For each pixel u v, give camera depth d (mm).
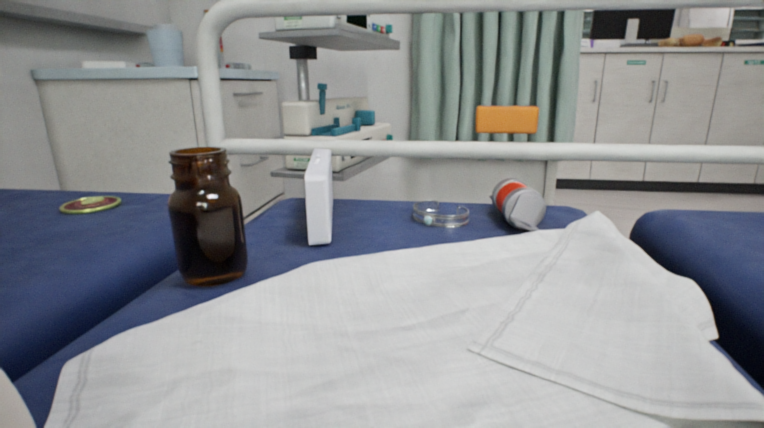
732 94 3055
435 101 1682
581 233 373
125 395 190
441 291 288
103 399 188
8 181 1224
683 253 396
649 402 184
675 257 403
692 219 444
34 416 183
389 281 298
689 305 264
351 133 971
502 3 503
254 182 1627
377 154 578
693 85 3072
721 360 199
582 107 3212
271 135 1765
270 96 1741
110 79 1261
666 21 3422
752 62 2980
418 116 1766
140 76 1236
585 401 188
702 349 206
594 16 3475
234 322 229
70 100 1296
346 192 2036
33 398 193
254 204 1633
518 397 190
